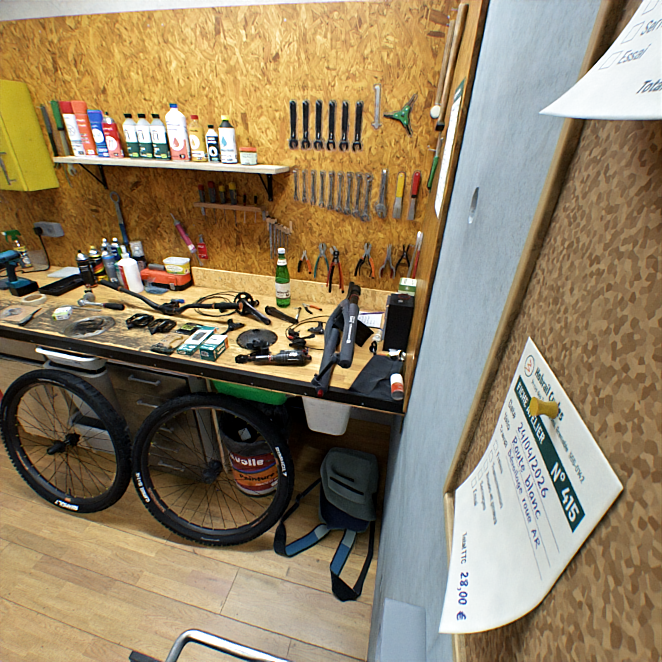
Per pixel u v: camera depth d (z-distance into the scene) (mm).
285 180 1572
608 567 107
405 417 1154
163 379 1408
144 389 1471
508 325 229
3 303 1686
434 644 341
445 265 707
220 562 1439
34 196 1938
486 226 395
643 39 112
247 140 1523
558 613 128
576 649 115
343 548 1506
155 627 1232
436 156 1108
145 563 1420
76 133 1610
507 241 306
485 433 252
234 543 1467
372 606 1322
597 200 146
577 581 121
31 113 1664
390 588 811
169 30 1375
